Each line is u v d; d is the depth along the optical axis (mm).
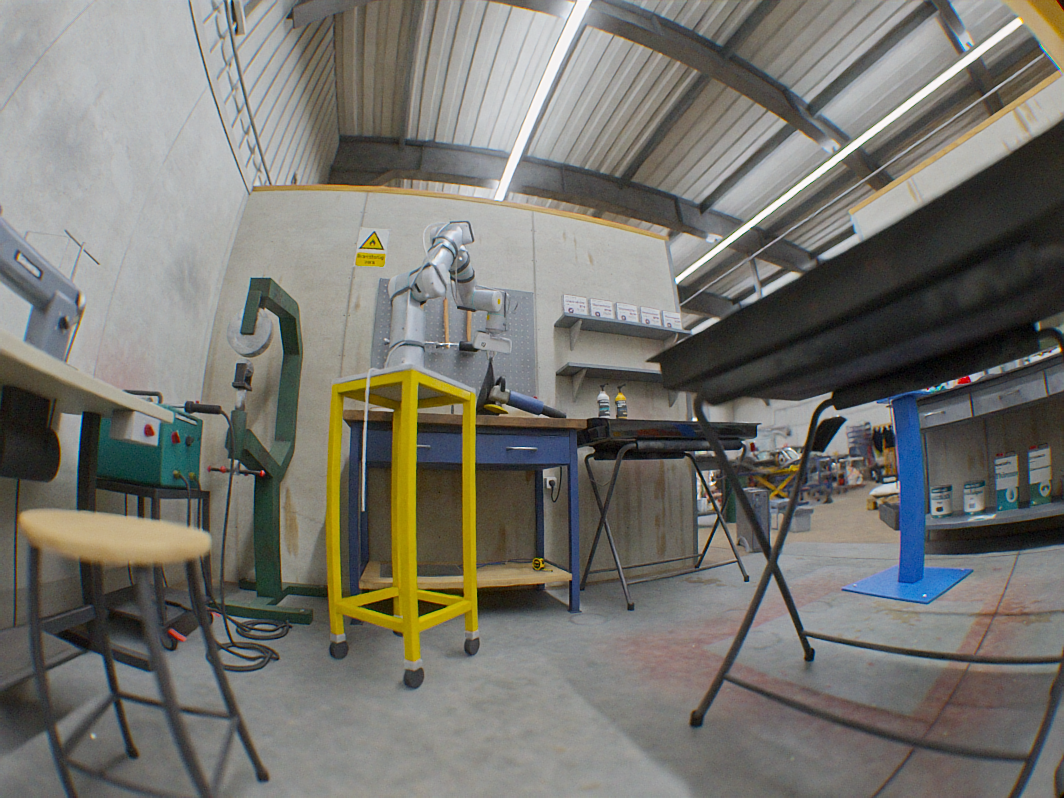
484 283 2606
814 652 883
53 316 492
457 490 2304
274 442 1941
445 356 2422
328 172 4445
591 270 2865
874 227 2203
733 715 720
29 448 464
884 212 2082
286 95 2407
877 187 4018
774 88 3453
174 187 1318
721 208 6129
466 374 2437
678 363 912
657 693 916
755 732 621
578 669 1138
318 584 1970
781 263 6627
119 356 1127
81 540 238
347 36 3023
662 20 2926
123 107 737
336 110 4092
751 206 5946
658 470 2699
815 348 546
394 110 4264
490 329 2053
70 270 738
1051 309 274
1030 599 451
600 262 2904
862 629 953
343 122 4315
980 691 317
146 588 297
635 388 2770
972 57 1127
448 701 923
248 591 1706
